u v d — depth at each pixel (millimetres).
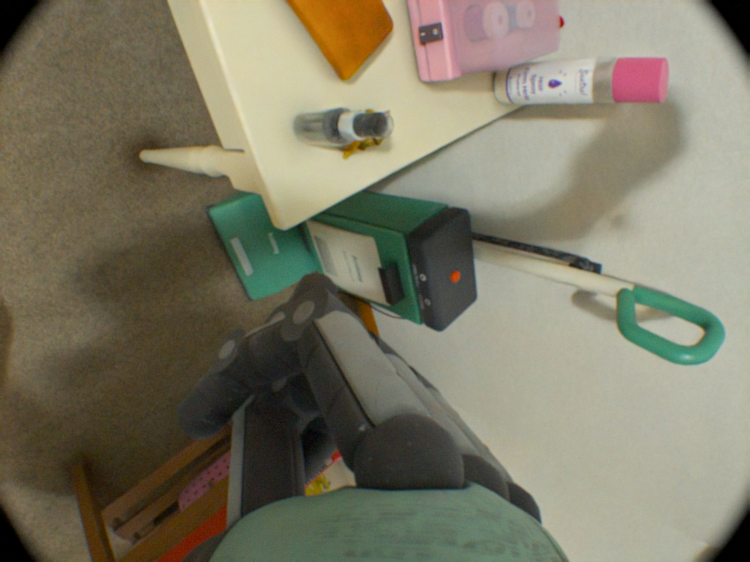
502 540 52
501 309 949
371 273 837
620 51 488
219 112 387
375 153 415
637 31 457
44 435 876
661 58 371
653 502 878
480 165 774
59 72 714
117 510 896
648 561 818
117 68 790
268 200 355
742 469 637
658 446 787
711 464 696
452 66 385
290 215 366
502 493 73
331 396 75
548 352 905
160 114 883
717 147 457
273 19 301
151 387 1051
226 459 1054
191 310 1075
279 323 107
